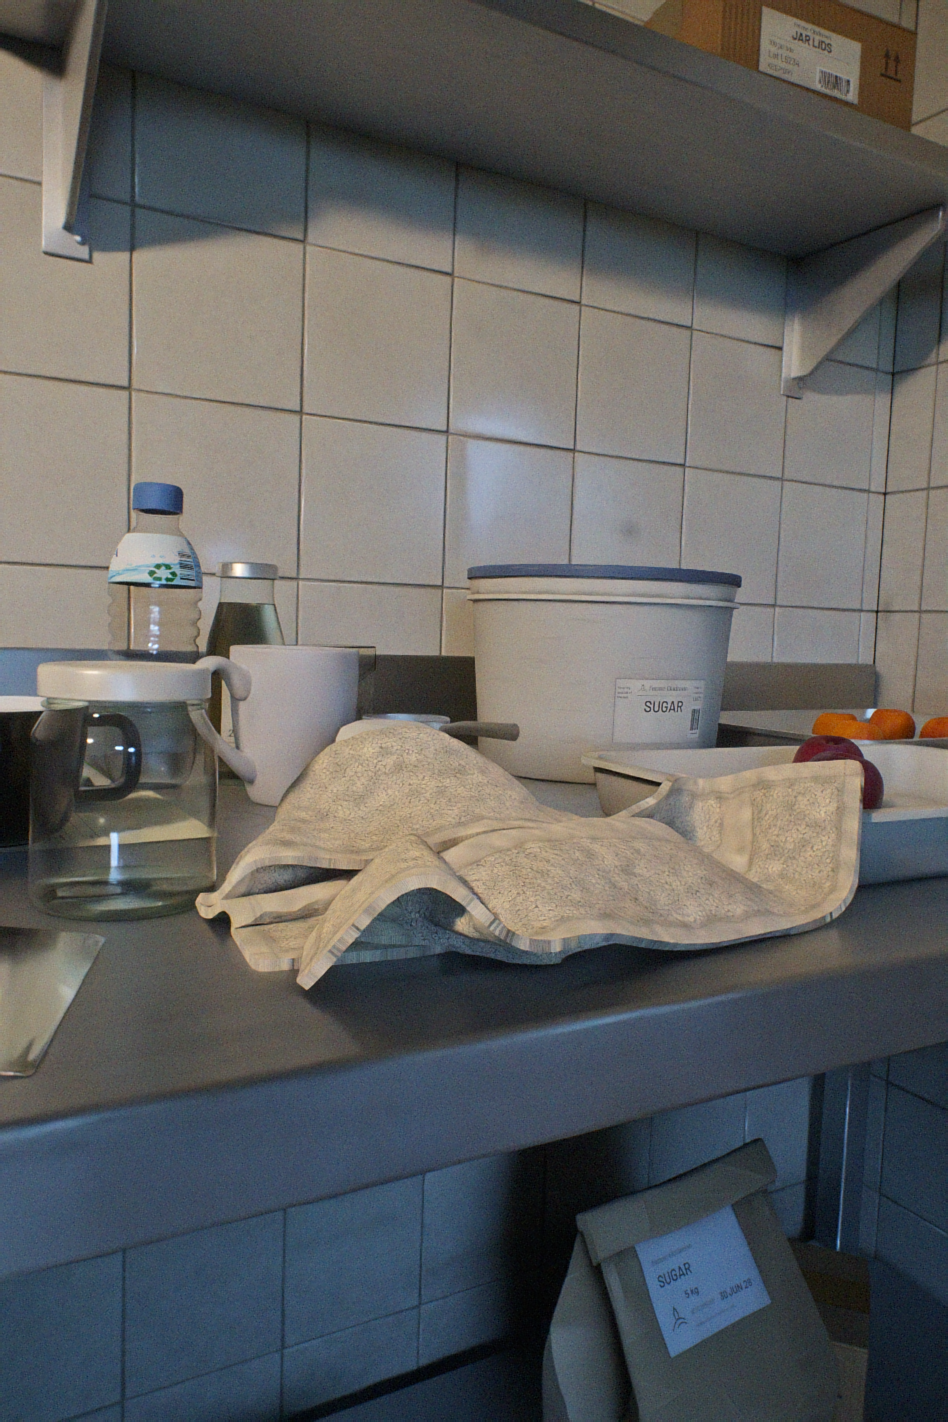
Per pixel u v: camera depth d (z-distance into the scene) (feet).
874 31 3.210
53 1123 0.814
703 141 3.108
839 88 3.164
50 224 2.746
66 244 2.769
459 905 1.101
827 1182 4.350
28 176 2.726
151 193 2.878
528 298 3.490
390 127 3.090
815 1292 3.439
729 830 1.722
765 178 3.344
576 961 1.235
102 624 2.915
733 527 4.021
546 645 2.642
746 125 3.001
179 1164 0.865
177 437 2.970
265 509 3.114
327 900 1.323
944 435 4.167
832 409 4.224
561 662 2.630
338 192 3.137
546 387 3.555
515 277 3.458
